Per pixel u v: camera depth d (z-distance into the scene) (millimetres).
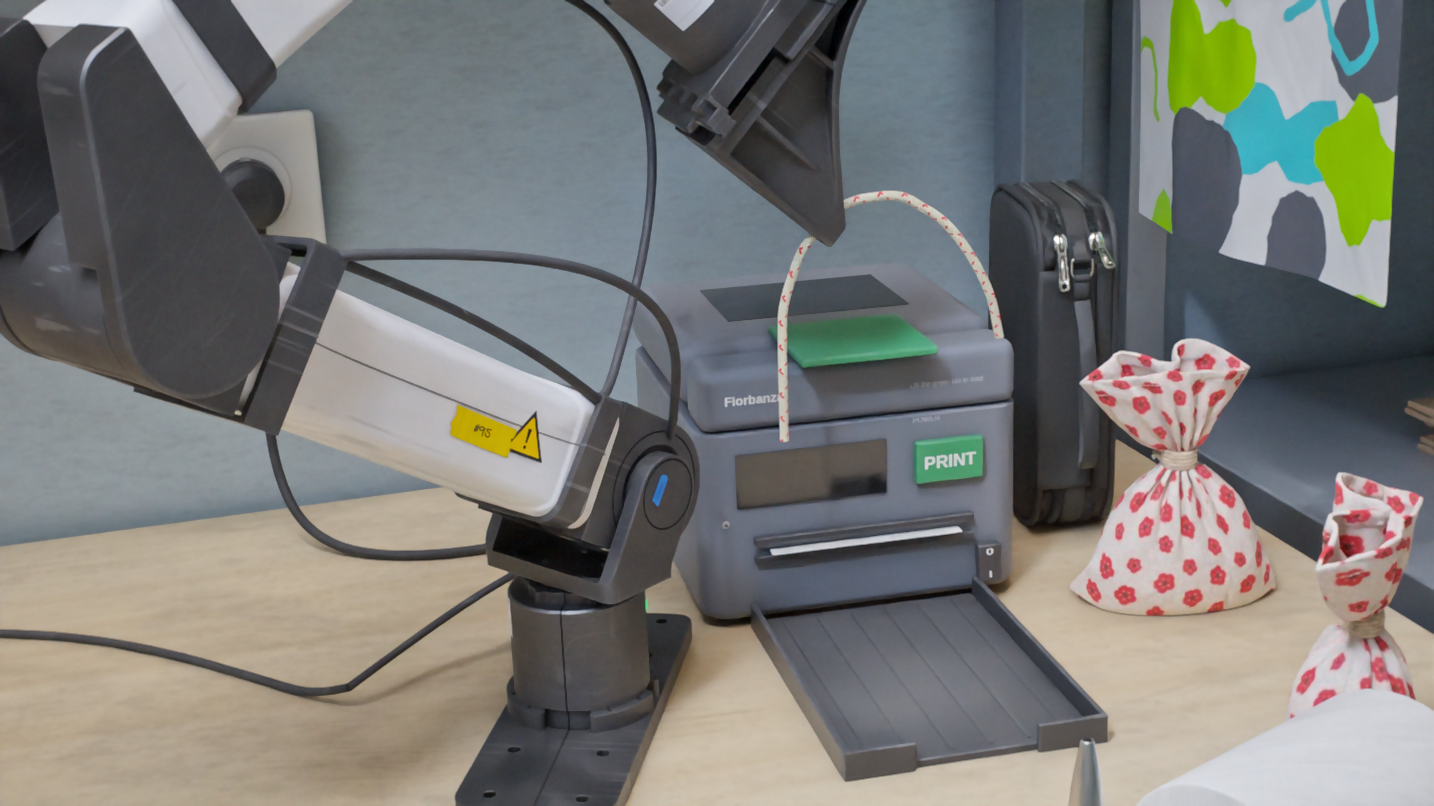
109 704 924
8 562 1107
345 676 944
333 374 710
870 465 968
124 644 981
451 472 768
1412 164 1357
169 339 630
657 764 846
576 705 852
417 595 1038
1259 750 658
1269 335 1362
